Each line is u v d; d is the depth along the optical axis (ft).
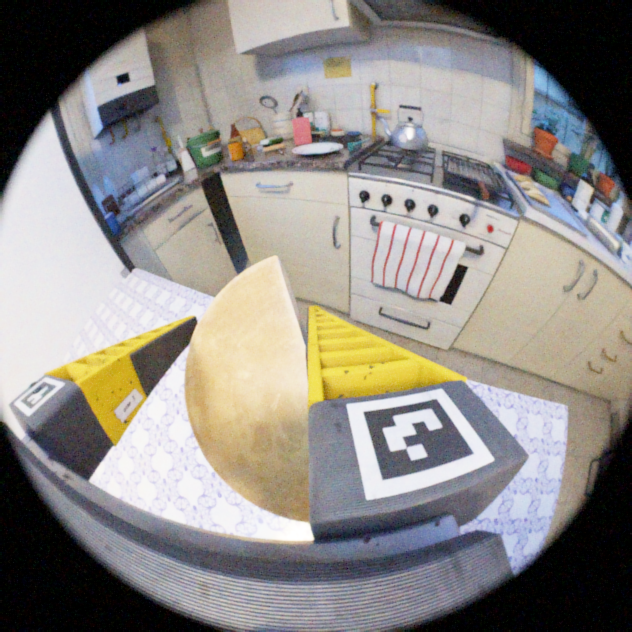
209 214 3.311
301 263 3.690
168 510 0.720
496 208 1.591
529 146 1.793
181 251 3.069
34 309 1.023
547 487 0.508
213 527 0.691
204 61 2.533
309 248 3.354
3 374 0.588
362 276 3.195
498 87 1.398
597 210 1.092
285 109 3.301
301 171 2.408
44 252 1.036
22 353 0.876
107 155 2.296
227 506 0.774
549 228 1.374
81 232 1.403
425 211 2.051
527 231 1.573
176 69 2.317
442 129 2.508
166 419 1.070
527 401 0.877
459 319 2.865
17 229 0.646
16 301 0.789
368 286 3.287
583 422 1.980
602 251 0.957
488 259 2.021
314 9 1.019
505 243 1.773
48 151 0.639
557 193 1.831
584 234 1.072
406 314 3.337
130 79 1.418
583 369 1.965
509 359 2.921
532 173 2.094
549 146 1.371
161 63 1.929
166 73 2.209
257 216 3.297
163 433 1.014
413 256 2.282
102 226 1.570
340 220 2.734
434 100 2.177
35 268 0.969
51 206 0.956
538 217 1.340
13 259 0.682
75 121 1.276
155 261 2.695
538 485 0.546
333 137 2.834
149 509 0.700
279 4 0.970
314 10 1.034
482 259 2.067
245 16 1.163
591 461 1.333
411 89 2.198
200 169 3.101
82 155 1.786
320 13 1.069
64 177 0.966
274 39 1.537
